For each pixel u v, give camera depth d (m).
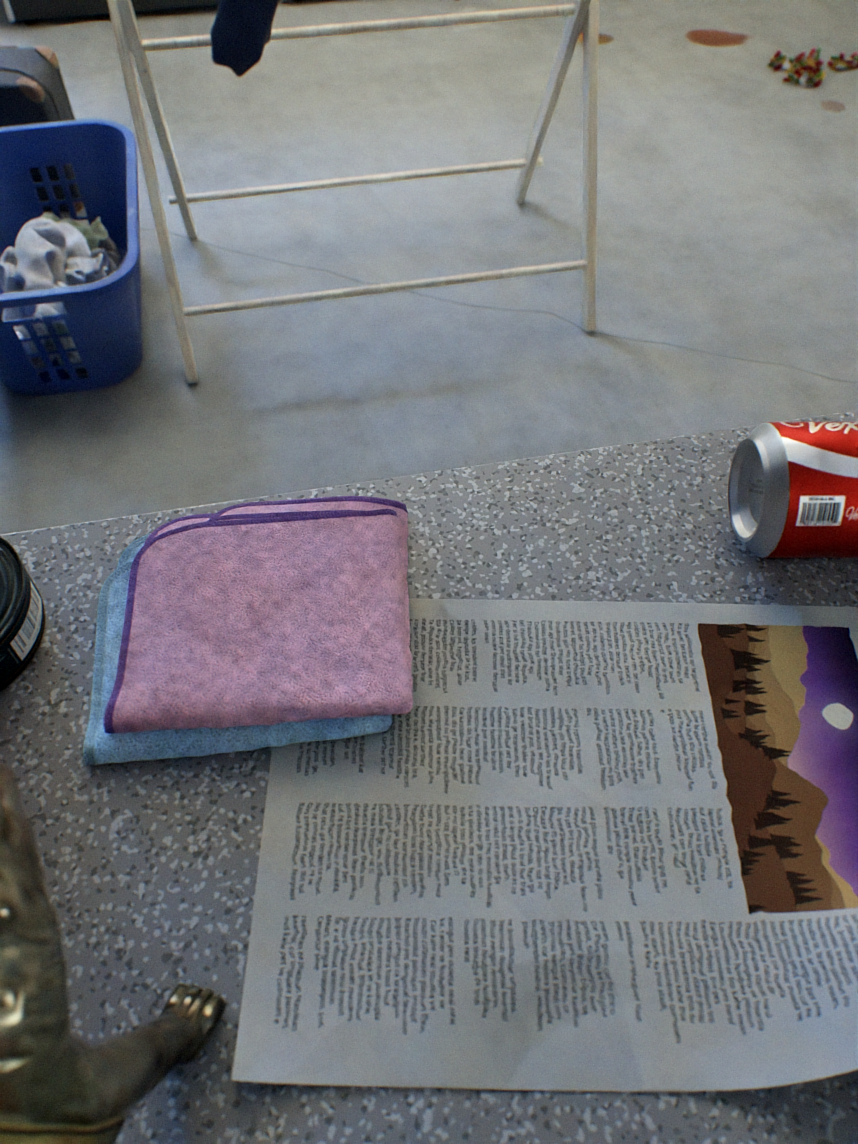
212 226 2.150
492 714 0.413
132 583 0.441
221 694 0.397
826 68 2.614
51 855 0.375
